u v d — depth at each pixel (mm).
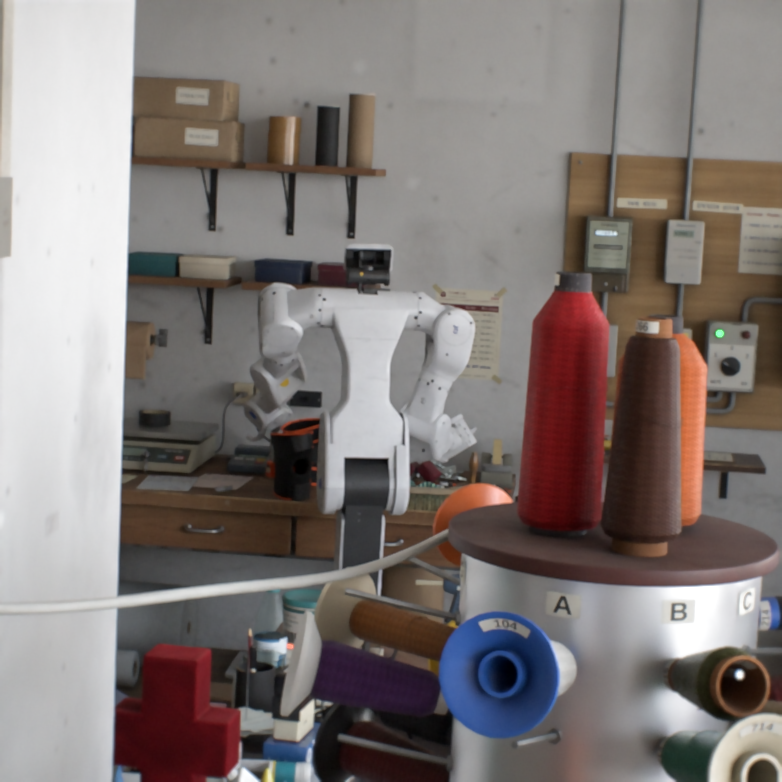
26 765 1457
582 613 1154
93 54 1520
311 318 4409
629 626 1151
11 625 1395
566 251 5375
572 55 5320
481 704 1059
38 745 1487
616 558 1164
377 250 4491
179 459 5192
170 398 5593
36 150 1382
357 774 1390
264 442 5575
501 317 5439
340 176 5446
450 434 4696
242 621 5654
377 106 5407
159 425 5366
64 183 1461
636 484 1161
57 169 1439
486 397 5475
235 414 5575
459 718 1055
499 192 5395
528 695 1050
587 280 1214
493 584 1194
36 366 1417
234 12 5424
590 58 5315
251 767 2257
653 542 1165
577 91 5331
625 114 5323
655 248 5343
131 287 5565
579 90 5330
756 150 5291
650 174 5318
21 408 1385
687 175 5287
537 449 1217
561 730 1167
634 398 1161
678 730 1167
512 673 1099
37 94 1376
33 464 1425
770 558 1194
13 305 1351
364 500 4424
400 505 4436
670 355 1158
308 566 5607
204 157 5255
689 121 5303
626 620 1150
